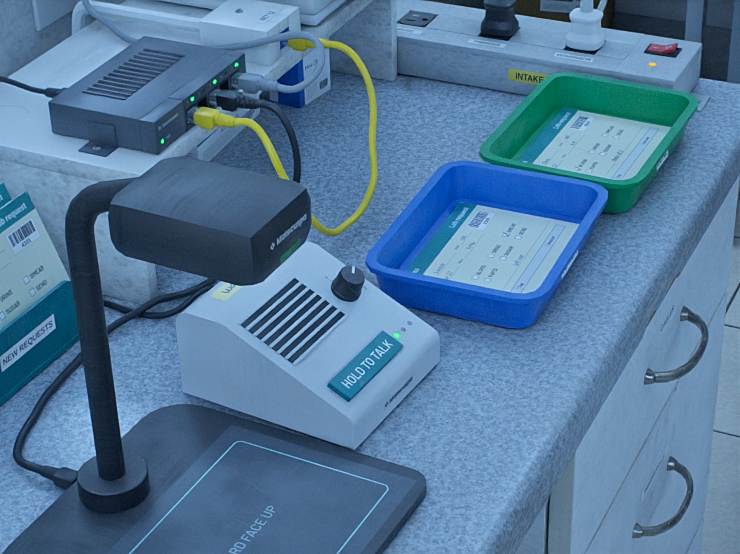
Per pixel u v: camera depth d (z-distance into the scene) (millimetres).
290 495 1008
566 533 1229
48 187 1200
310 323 1090
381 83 1539
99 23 1391
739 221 3105
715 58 3404
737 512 2383
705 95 1498
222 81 1241
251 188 856
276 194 850
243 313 1077
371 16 1516
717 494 2419
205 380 1099
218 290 1099
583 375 1126
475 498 1016
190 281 1245
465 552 973
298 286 1111
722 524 2361
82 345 953
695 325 1494
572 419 1092
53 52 1342
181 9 1413
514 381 1121
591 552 1299
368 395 1064
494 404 1099
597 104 1457
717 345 1617
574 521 1226
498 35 1522
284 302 1097
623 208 1308
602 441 1255
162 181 865
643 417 1372
